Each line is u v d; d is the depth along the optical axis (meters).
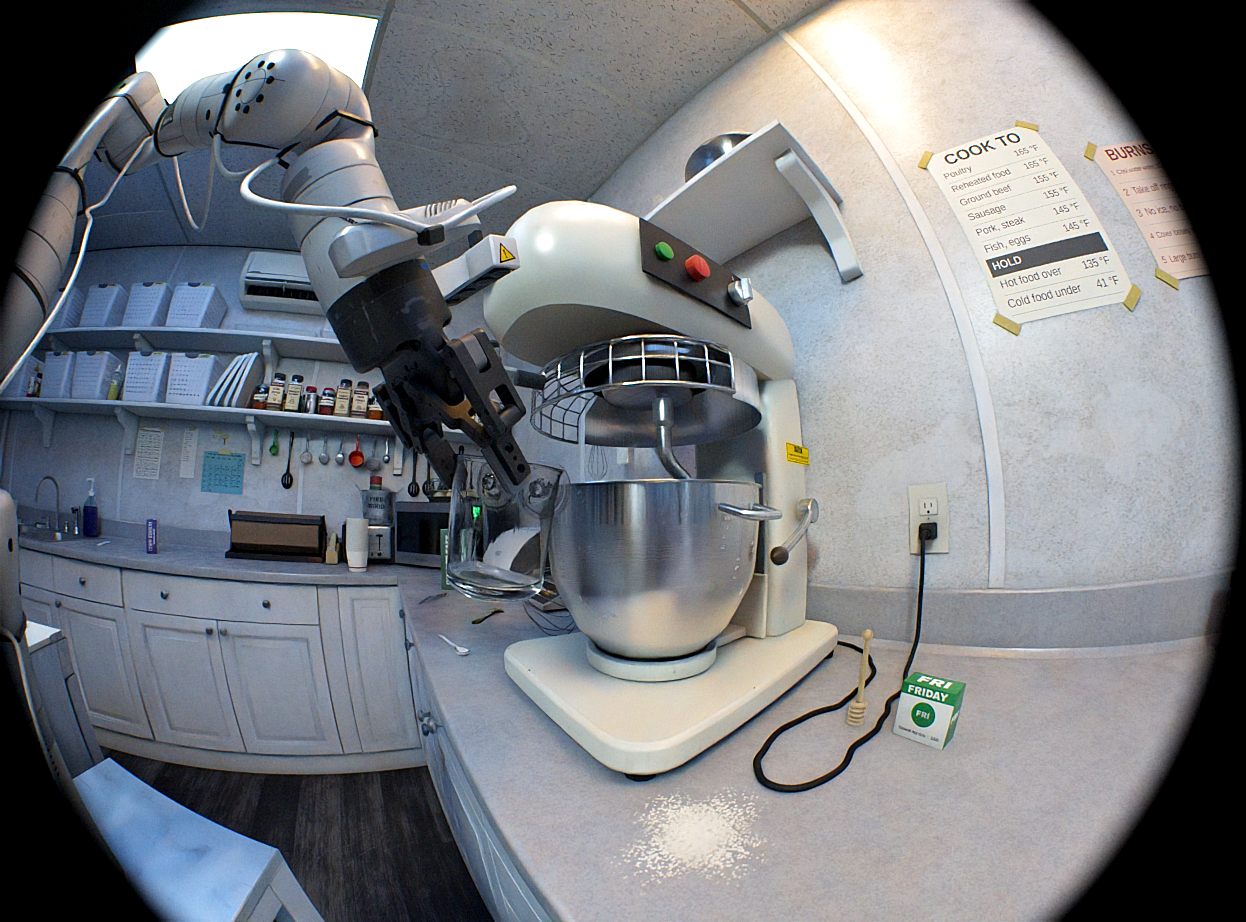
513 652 0.452
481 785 0.230
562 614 0.846
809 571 0.630
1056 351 0.257
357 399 1.512
